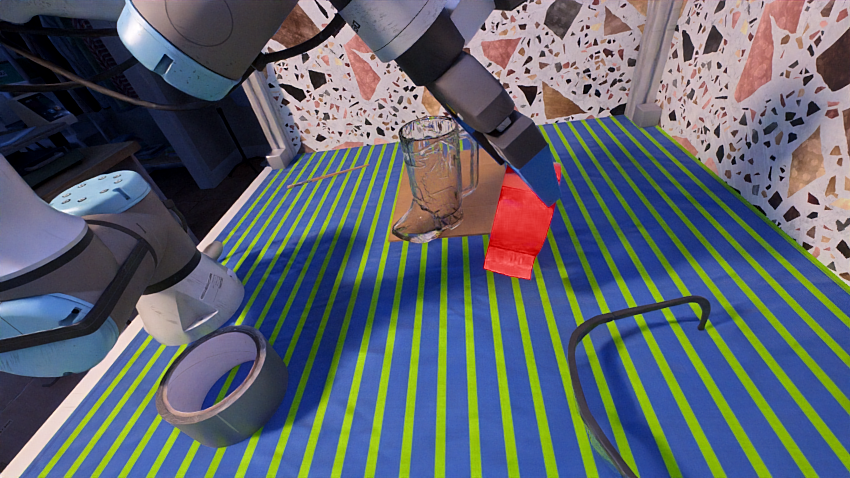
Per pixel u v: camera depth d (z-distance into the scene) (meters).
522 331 0.389
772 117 0.446
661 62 0.668
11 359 0.271
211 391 0.391
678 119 0.642
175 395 0.343
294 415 0.354
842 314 0.347
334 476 0.305
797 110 0.412
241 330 0.378
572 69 0.722
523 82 0.745
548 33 0.682
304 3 0.676
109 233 0.333
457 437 0.314
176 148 2.698
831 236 0.384
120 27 0.187
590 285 0.423
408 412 0.339
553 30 0.678
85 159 1.432
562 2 0.648
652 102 0.717
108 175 0.392
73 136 2.822
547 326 0.388
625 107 0.765
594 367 0.344
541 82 0.742
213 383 0.397
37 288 0.257
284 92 0.792
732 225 0.464
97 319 0.278
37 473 0.349
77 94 2.525
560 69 0.723
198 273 0.444
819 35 0.381
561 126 0.778
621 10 0.650
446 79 0.231
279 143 0.835
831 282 0.376
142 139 3.052
